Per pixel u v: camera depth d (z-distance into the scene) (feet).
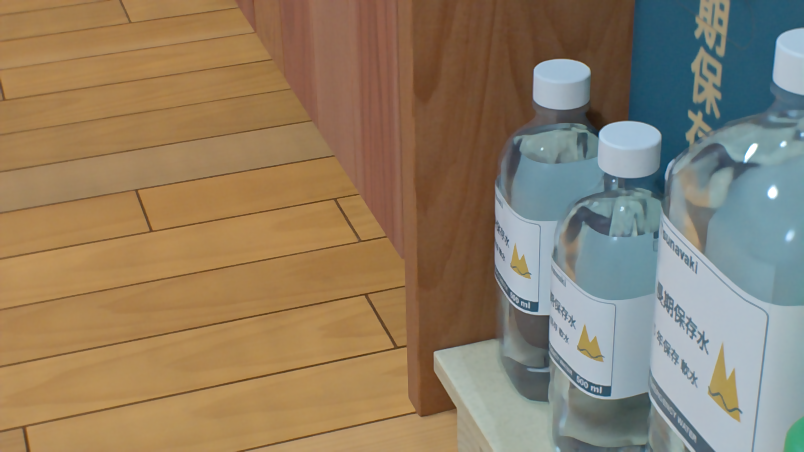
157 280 3.727
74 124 4.507
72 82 4.777
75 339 3.503
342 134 3.837
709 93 2.611
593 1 2.863
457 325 3.125
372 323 3.533
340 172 4.201
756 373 2.021
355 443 3.140
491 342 3.152
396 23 3.205
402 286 3.675
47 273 3.764
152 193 4.118
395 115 3.327
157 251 3.846
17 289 3.701
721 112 2.581
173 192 4.121
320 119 4.048
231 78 4.777
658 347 2.271
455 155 2.926
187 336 3.503
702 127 2.657
